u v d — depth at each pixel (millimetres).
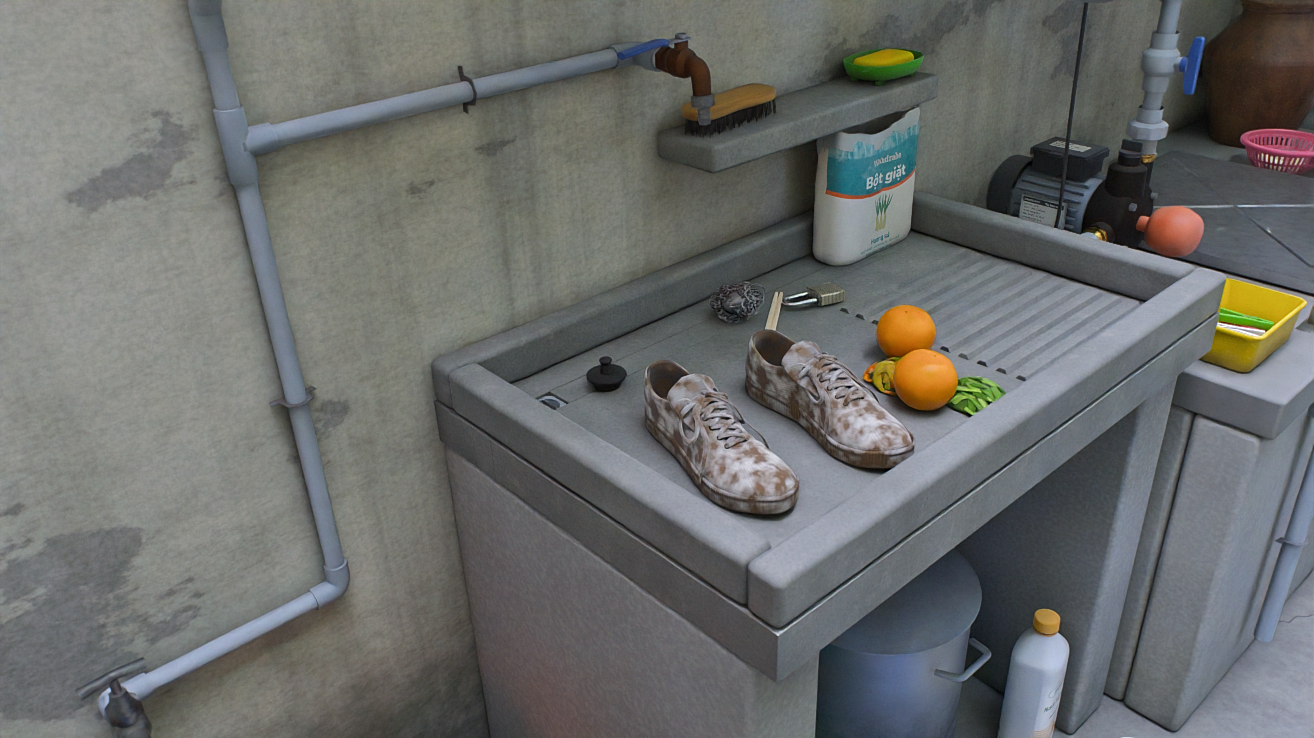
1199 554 1546
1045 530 1589
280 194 1038
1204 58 2297
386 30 1055
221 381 1064
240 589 1162
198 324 1027
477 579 1346
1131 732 1705
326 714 1308
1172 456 1524
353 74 1047
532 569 1209
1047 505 1570
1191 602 1585
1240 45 2201
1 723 1031
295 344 1105
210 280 1020
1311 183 2021
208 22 913
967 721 1737
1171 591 1604
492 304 1264
